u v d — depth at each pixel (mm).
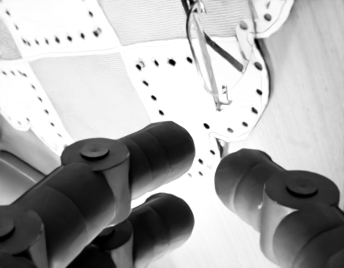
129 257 99
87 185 85
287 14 275
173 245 107
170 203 107
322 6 264
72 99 445
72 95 442
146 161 95
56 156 521
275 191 95
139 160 94
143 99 384
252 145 351
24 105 489
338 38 269
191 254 478
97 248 96
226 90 280
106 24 362
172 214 106
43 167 552
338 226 87
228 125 347
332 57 278
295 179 97
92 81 414
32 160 557
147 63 358
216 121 351
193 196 424
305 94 301
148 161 95
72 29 385
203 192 413
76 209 82
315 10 268
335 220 88
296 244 87
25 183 554
